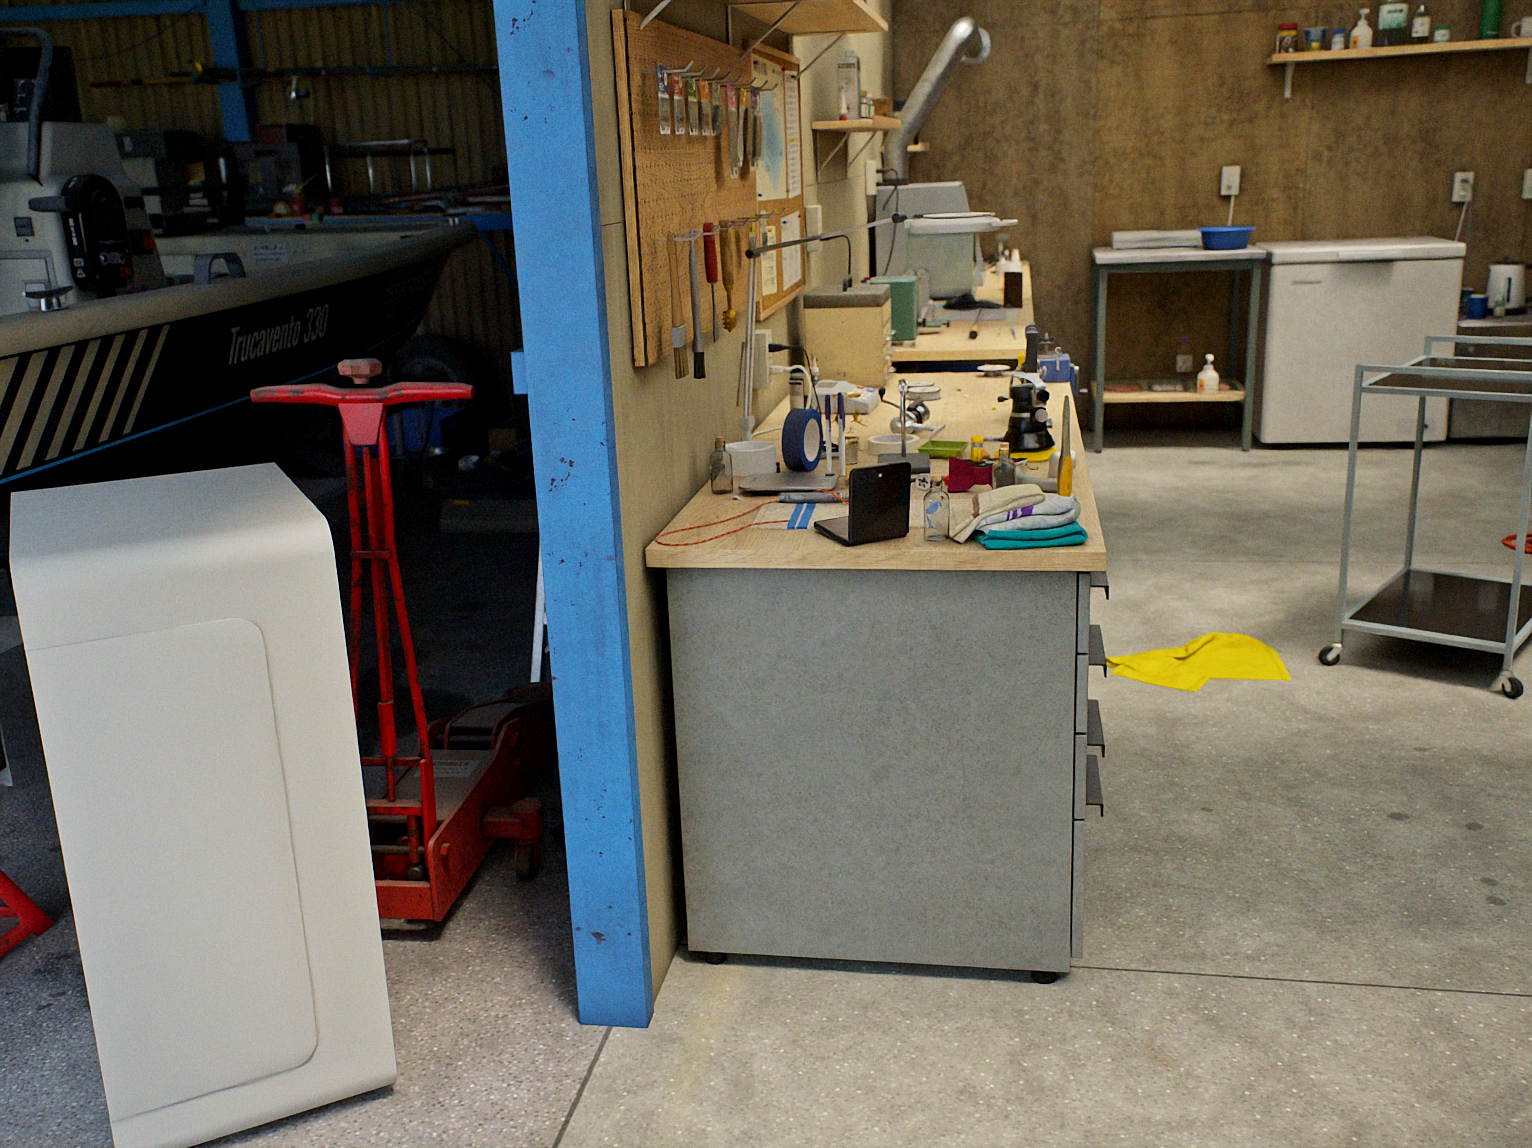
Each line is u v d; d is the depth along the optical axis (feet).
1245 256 19.782
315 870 6.556
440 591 15.435
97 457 9.148
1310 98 20.912
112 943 6.222
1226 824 9.481
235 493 6.879
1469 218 20.712
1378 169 21.020
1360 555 15.358
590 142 6.358
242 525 6.240
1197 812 9.663
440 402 23.642
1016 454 9.017
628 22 6.742
